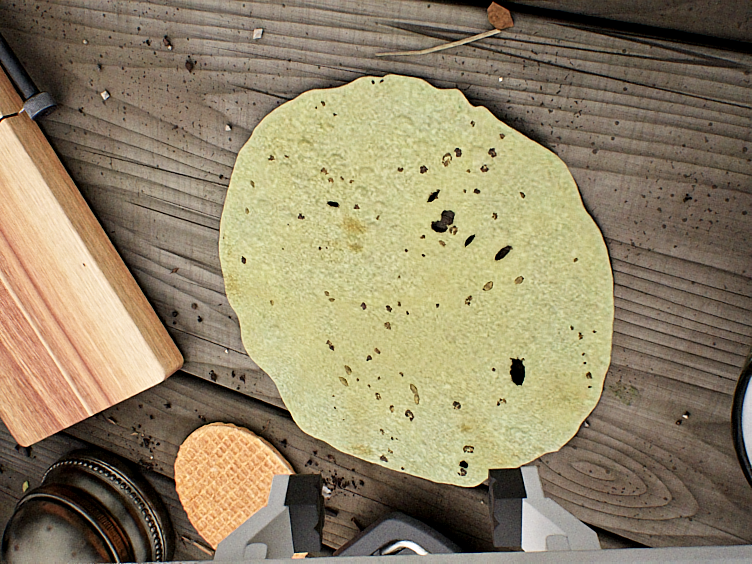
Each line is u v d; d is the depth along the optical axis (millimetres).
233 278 441
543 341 376
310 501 250
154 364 463
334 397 435
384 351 414
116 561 507
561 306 368
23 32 444
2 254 483
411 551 443
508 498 246
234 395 479
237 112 405
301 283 420
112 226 468
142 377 471
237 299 447
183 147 427
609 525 401
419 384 411
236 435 477
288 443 471
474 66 347
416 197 376
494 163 353
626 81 324
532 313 373
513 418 395
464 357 392
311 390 442
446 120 355
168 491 531
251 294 441
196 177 430
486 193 361
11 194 462
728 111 313
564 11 328
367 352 419
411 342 405
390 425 432
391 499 453
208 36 397
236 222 424
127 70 424
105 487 522
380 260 397
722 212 327
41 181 448
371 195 385
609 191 342
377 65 366
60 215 452
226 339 462
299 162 394
